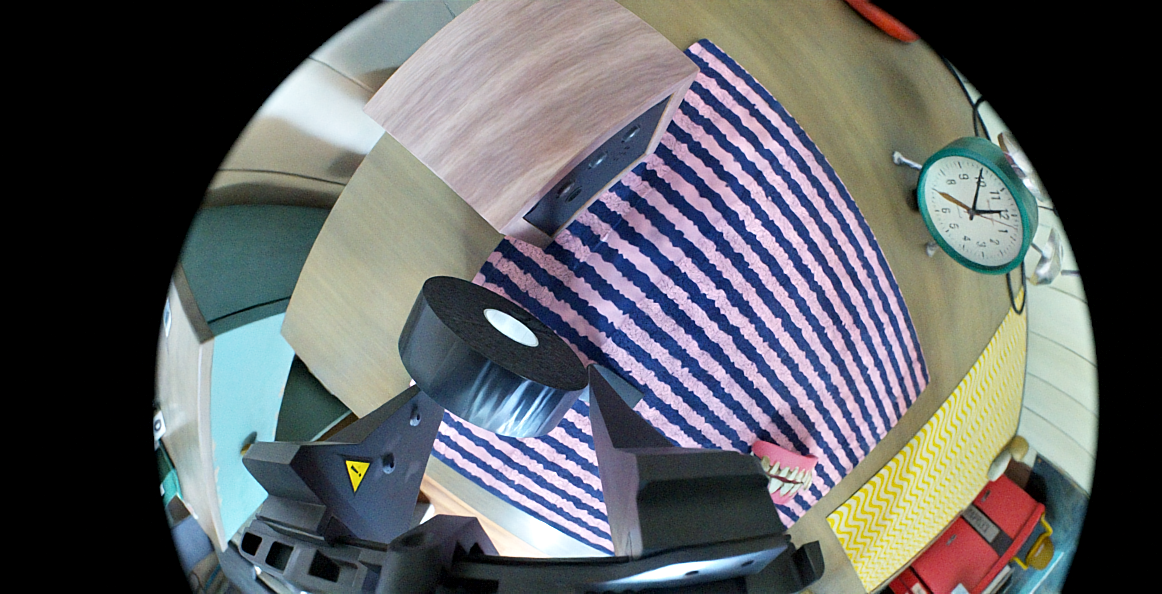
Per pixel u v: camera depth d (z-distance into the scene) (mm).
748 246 158
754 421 210
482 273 151
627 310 169
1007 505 348
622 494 75
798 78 111
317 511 53
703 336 180
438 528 52
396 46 151
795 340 186
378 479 78
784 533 279
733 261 162
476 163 66
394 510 85
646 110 68
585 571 53
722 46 102
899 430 241
